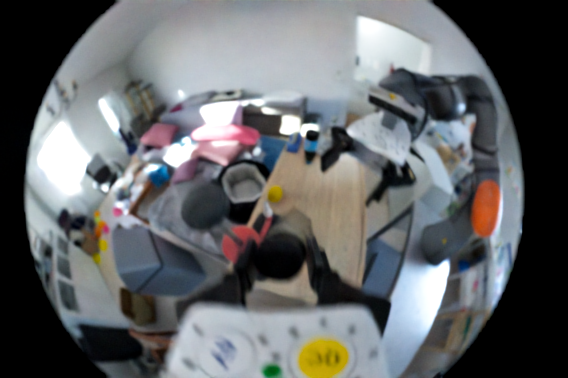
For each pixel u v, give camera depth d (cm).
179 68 150.2
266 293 100.2
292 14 69.2
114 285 83.2
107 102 161.0
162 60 131.3
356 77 234.6
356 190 53.3
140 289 48.2
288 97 127.0
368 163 19.1
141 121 223.0
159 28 67.6
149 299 77.5
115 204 169.8
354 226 44.3
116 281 88.0
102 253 108.6
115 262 36.8
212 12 66.6
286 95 128.0
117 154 213.9
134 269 43.5
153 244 66.5
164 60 132.1
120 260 39.9
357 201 50.1
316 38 90.9
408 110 10.8
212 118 140.8
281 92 133.1
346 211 48.1
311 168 62.1
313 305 90.5
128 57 99.6
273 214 47.2
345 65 106.8
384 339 21.4
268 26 88.6
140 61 121.2
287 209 50.7
